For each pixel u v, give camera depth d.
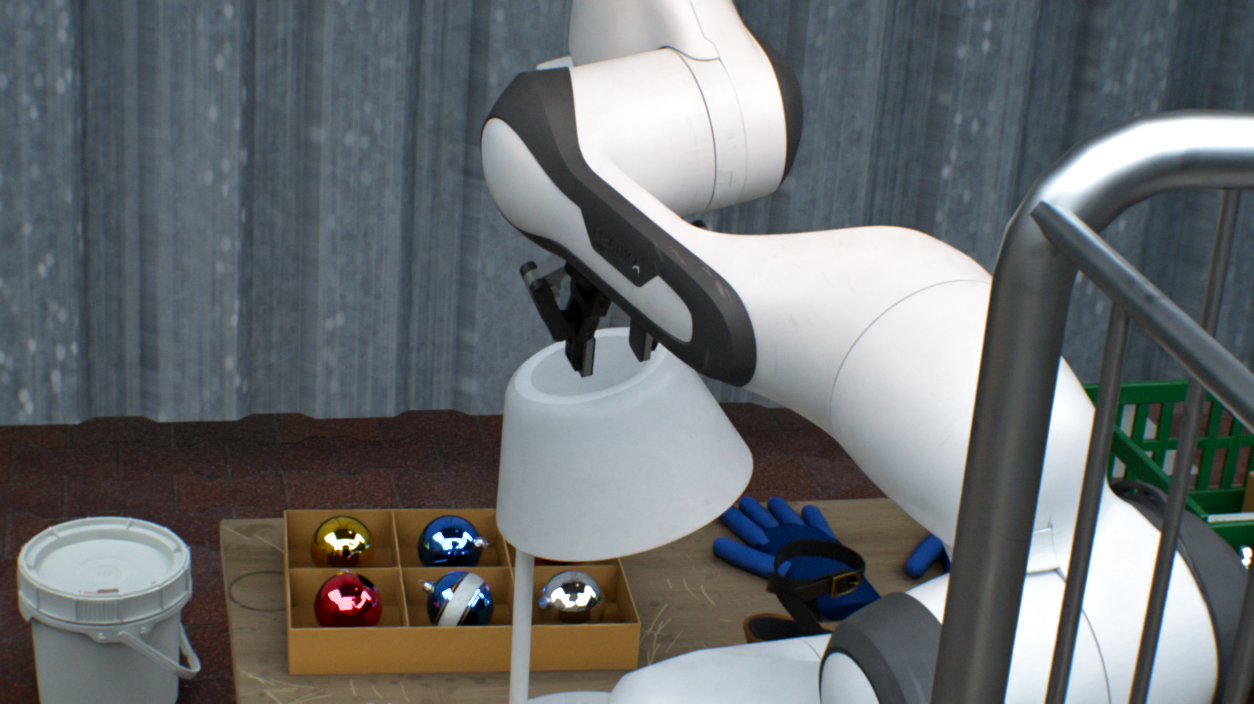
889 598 1.022
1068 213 0.605
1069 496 1.010
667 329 1.146
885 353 1.044
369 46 2.024
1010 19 2.143
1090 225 0.613
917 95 2.170
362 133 2.054
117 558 3.368
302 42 2.024
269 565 2.067
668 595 2.069
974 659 0.662
